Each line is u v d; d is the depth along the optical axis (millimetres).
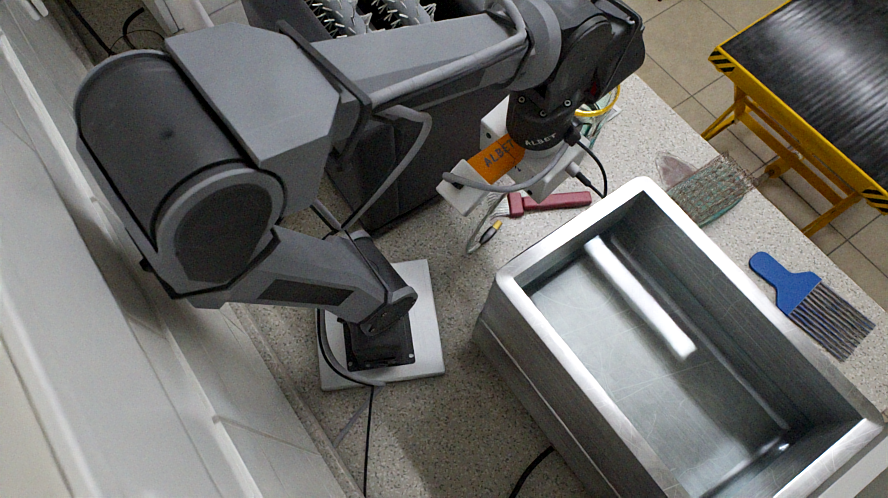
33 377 135
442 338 645
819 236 1665
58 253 207
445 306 658
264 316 657
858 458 619
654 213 487
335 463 551
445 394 623
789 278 659
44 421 131
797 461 423
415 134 536
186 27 655
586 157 725
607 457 461
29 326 144
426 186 643
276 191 241
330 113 238
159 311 287
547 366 462
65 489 126
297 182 245
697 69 1883
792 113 1063
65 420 132
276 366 585
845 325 640
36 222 206
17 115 273
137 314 257
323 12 654
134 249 322
